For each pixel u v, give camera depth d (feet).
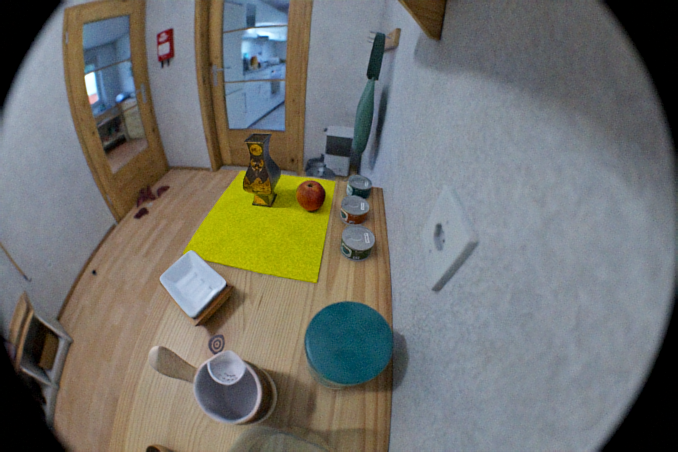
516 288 0.334
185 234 4.648
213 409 0.543
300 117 5.302
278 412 0.718
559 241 0.237
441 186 0.801
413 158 1.203
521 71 0.296
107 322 2.541
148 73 4.103
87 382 1.377
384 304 1.198
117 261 3.652
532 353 0.232
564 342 0.169
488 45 0.398
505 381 0.267
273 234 1.494
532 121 0.301
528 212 0.331
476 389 0.342
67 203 2.458
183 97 4.891
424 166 1.013
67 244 2.511
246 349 0.925
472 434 0.266
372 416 0.735
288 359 0.923
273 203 1.733
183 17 3.063
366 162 4.022
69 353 1.507
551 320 0.216
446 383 0.472
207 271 1.066
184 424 0.548
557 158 0.243
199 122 5.515
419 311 0.820
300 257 1.377
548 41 0.172
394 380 0.862
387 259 1.444
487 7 0.326
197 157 6.428
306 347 0.633
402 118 1.532
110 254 3.726
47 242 1.798
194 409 0.627
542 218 0.288
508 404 0.225
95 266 3.330
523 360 0.247
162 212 5.092
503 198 0.422
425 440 0.419
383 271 1.370
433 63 0.873
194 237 1.386
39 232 1.526
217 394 0.685
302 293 1.207
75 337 1.868
